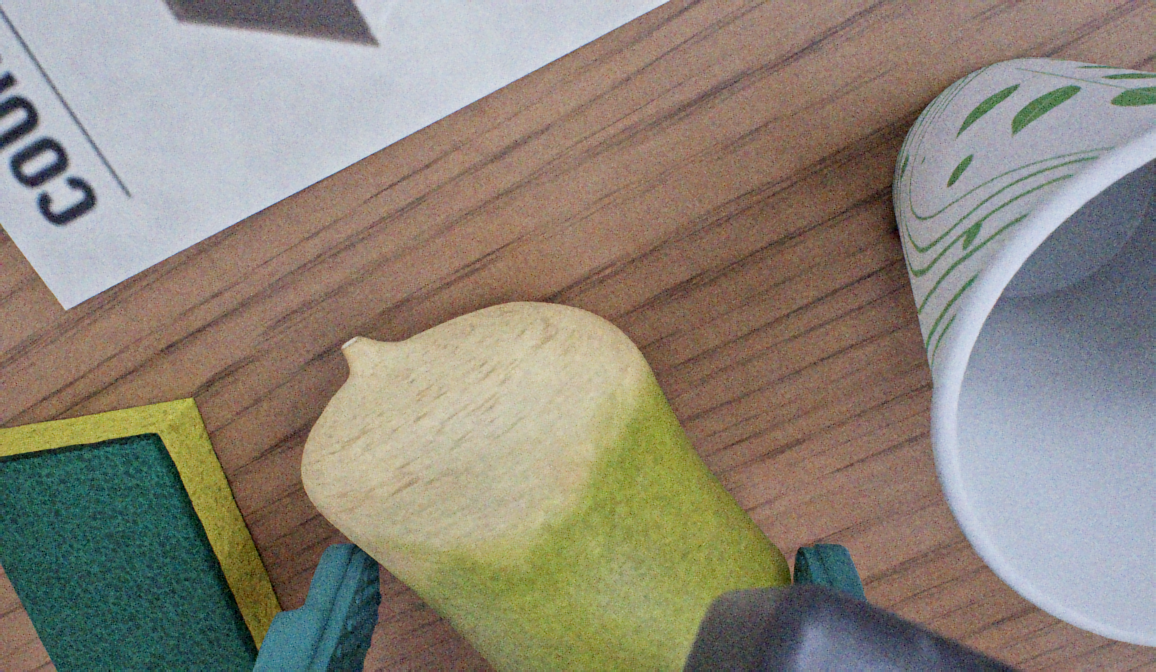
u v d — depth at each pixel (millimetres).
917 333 243
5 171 246
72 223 250
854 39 217
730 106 225
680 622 209
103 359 266
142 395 270
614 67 224
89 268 255
